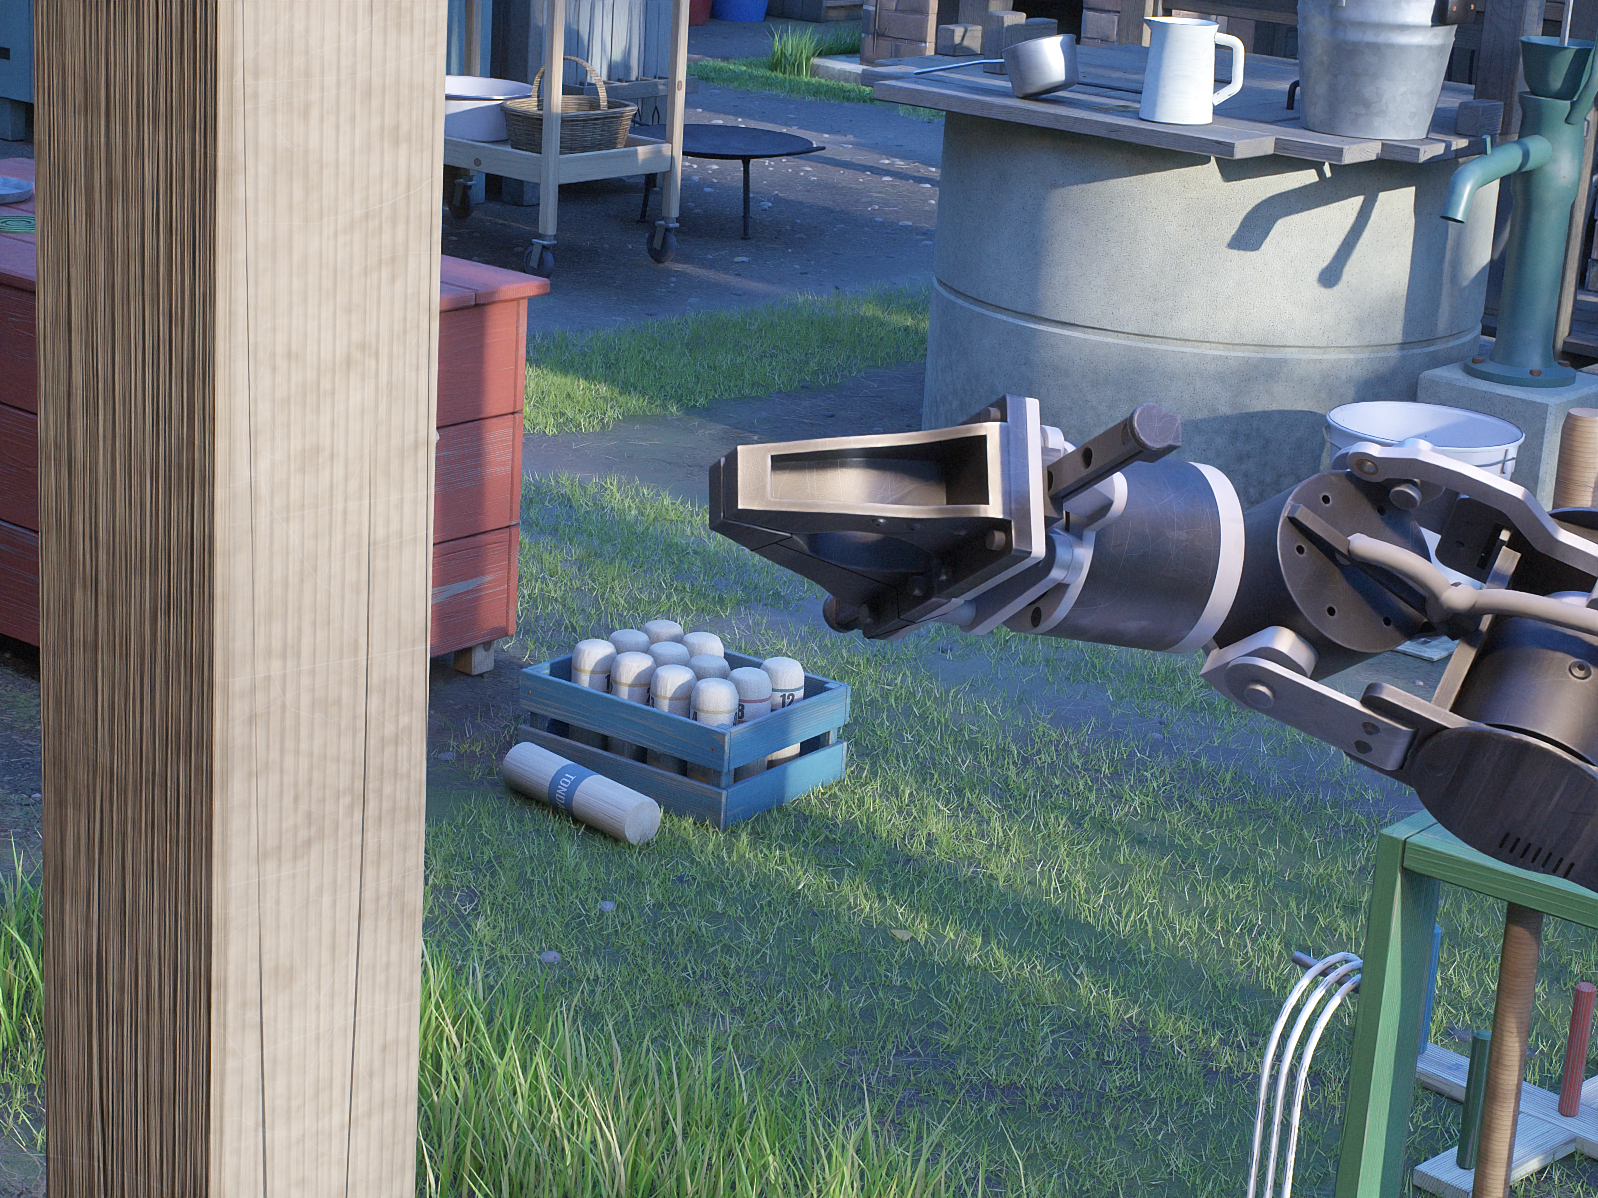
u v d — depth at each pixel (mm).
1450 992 3174
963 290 4974
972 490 824
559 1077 2858
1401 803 3718
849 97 9577
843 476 829
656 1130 2650
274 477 709
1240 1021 3071
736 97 9503
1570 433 1724
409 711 762
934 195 7918
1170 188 4675
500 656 4052
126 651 731
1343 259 4709
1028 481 821
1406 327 4802
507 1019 2863
